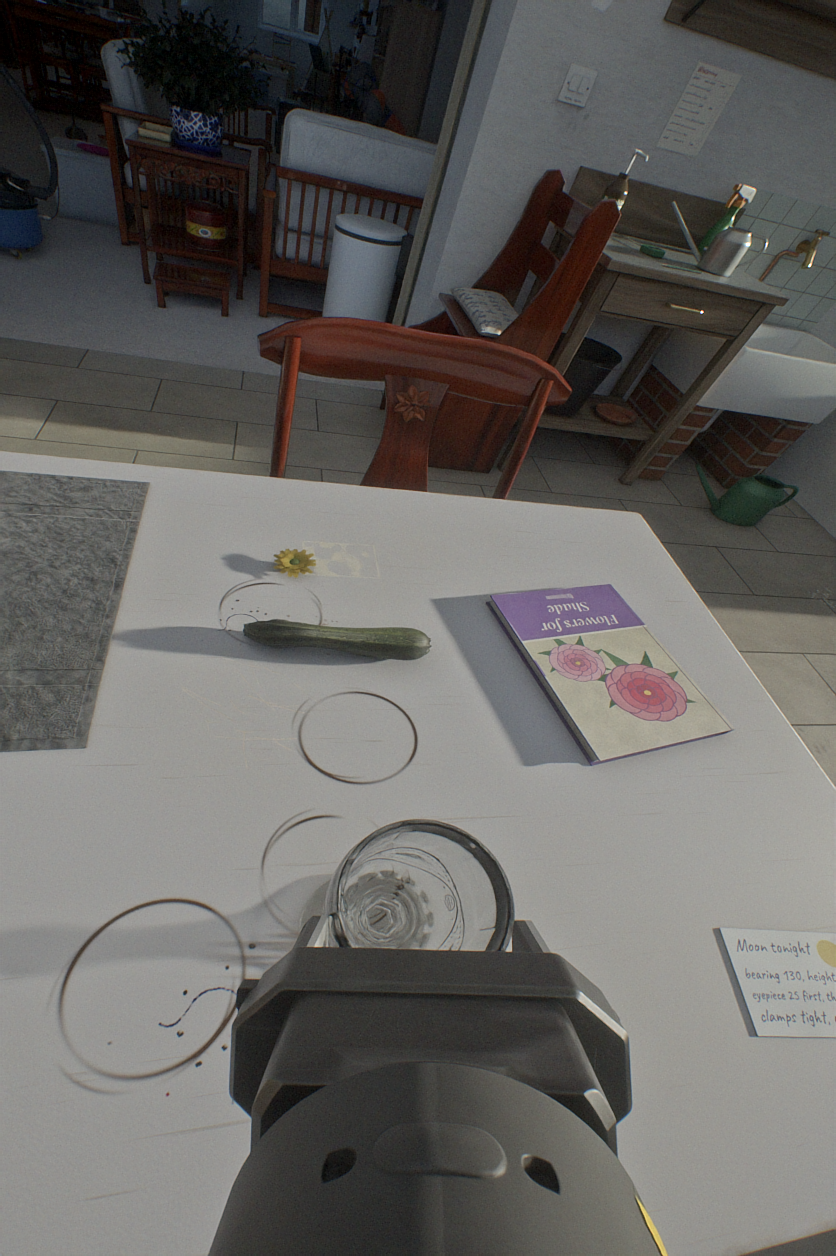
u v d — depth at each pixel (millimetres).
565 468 2360
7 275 2581
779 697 1624
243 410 2155
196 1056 312
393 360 810
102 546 567
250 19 10117
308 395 2351
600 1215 92
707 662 636
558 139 1703
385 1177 92
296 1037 150
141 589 542
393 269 2441
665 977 391
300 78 10845
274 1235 89
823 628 1916
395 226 2387
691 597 720
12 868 358
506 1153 97
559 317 1679
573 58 1550
